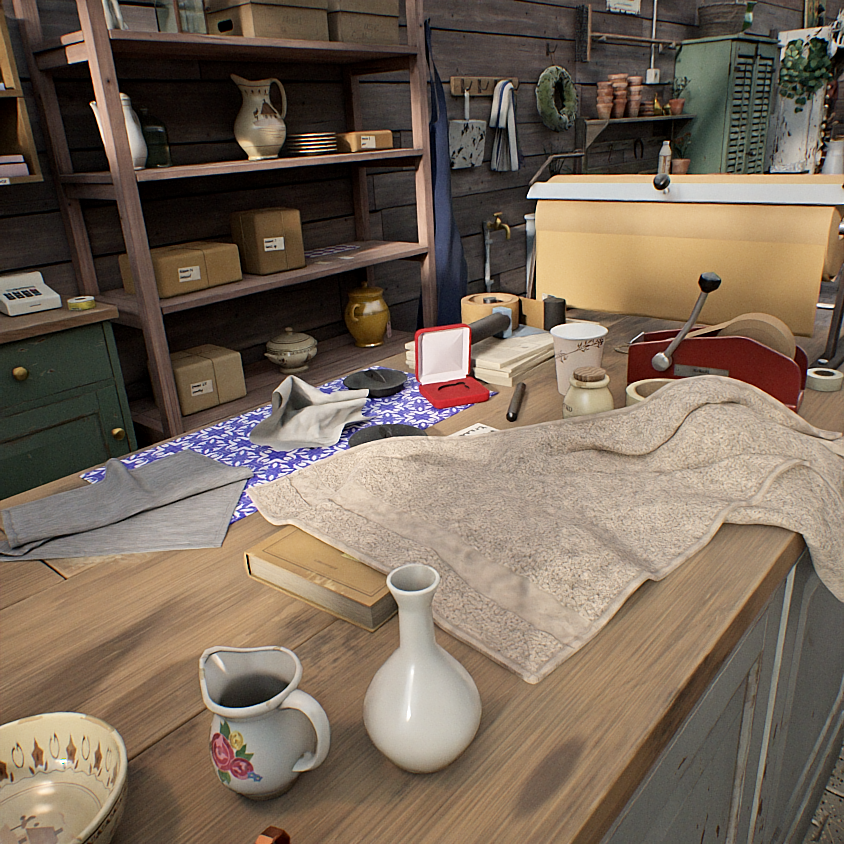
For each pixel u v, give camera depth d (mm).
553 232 1354
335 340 3100
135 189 1959
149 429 2275
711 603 600
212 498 817
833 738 1453
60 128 2115
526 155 3935
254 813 437
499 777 451
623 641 562
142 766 474
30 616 633
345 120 2955
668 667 533
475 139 3491
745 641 710
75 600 652
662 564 648
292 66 2717
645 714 492
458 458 874
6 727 443
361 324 2897
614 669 534
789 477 745
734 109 4944
